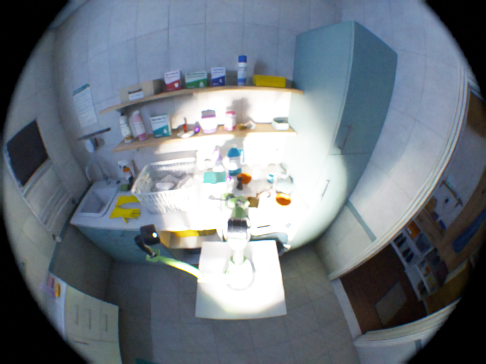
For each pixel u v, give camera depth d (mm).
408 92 400
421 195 409
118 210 826
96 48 420
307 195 968
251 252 851
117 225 737
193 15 546
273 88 800
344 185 912
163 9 451
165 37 600
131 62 628
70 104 562
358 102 539
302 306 1009
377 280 1030
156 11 443
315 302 1023
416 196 443
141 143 853
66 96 496
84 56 398
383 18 272
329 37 466
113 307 609
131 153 1042
